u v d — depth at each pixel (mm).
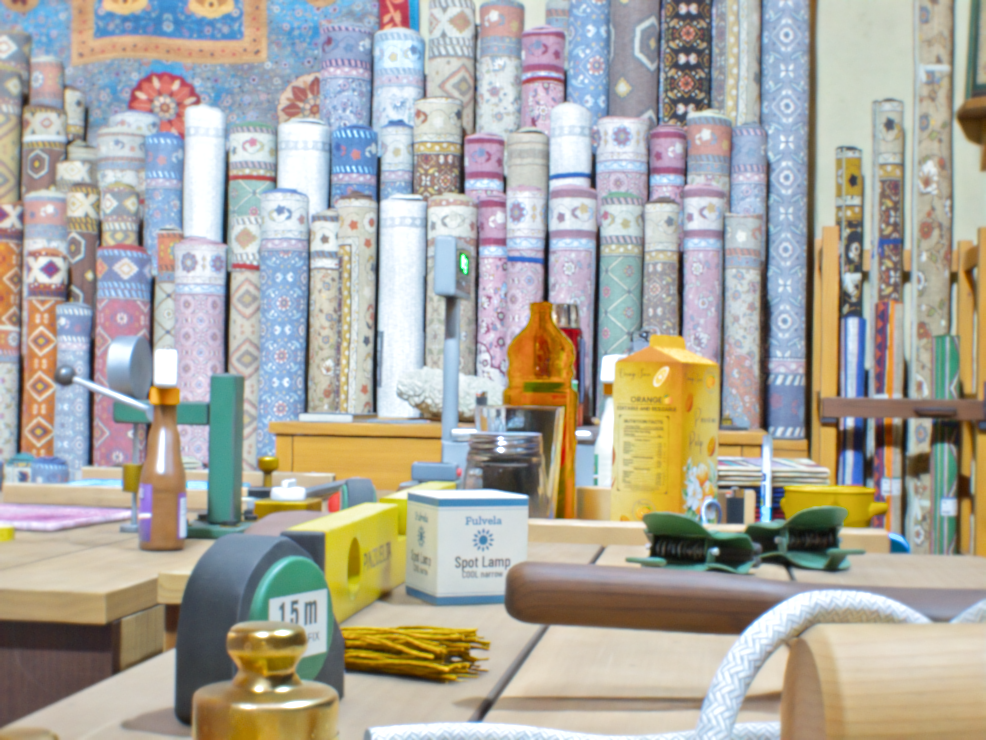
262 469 2208
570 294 4255
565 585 596
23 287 4734
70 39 5370
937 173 4770
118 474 2829
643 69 4628
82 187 4662
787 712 412
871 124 5015
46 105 4943
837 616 409
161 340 4511
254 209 4609
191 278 4411
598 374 4454
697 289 4233
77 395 4462
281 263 4372
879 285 4820
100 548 1713
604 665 693
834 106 5034
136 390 1904
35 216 4693
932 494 4613
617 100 4642
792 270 4602
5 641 1388
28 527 1894
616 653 726
